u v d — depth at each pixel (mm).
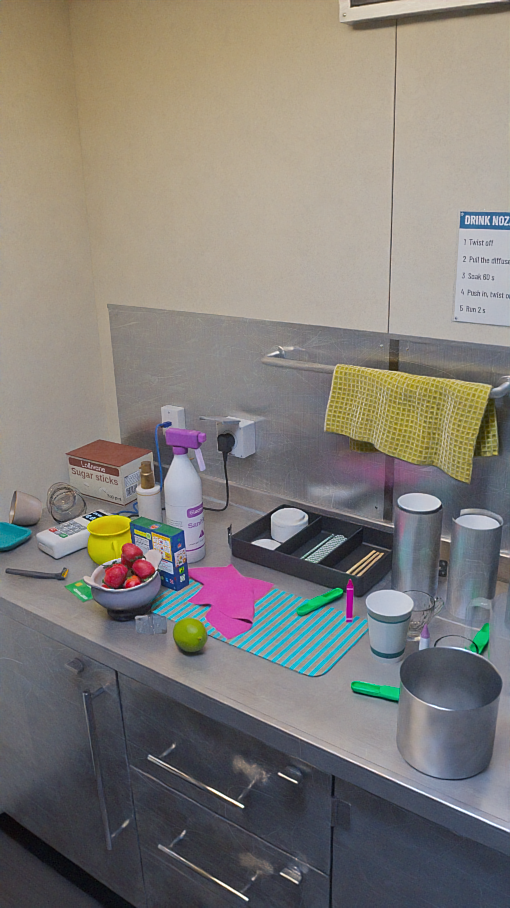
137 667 1342
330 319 1646
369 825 1139
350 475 1744
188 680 1284
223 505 1978
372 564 1649
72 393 2066
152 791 1478
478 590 1411
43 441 2014
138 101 1766
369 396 1556
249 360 1813
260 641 1393
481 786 1046
